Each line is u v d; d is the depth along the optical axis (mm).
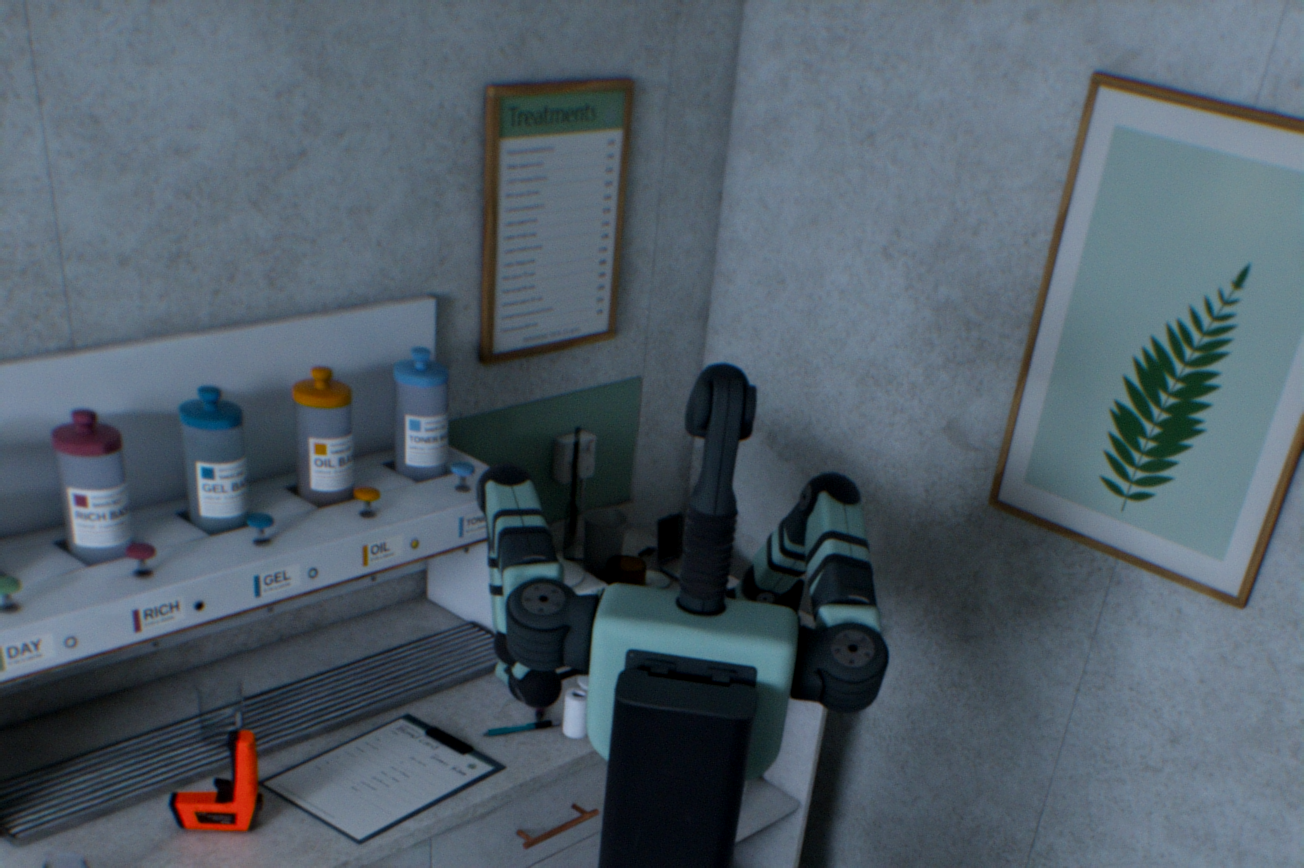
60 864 2213
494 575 2342
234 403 2391
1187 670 2852
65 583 2225
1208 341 2592
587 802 2728
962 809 3323
